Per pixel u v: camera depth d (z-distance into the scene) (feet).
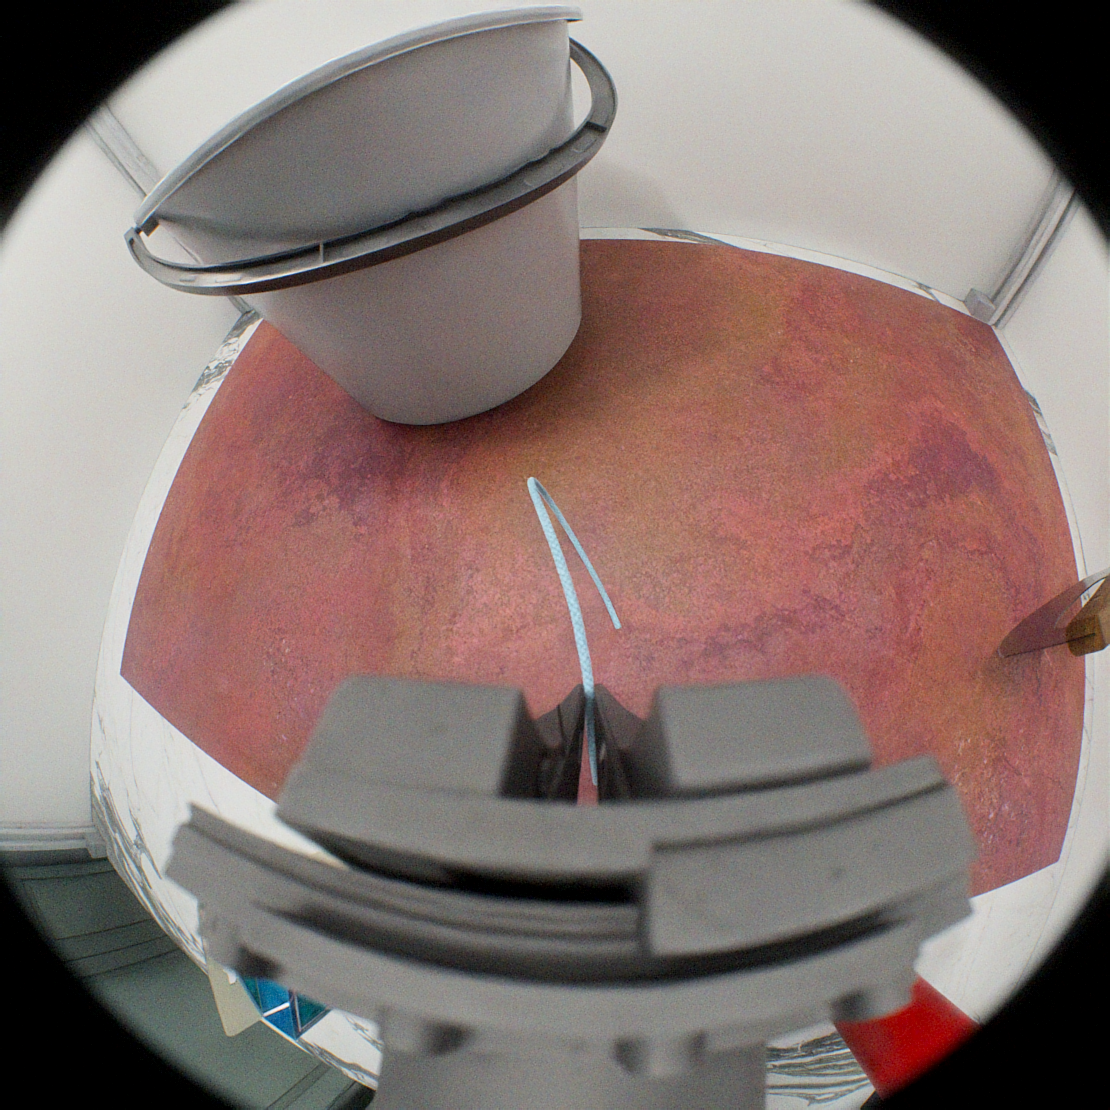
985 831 0.408
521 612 0.772
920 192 0.574
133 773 0.811
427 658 0.774
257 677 0.830
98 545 1.029
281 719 0.784
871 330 0.850
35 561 0.706
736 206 0.947
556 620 0.756
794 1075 0.273
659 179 0.929
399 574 0.844
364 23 0.369
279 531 0.955
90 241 0.552
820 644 0.650
